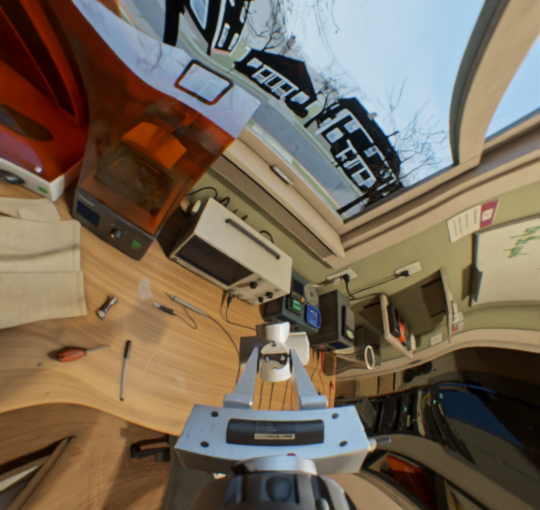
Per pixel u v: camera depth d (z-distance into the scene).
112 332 0.402
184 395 0.459
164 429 0.381
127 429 0.767
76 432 0.631
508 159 0.381
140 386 0.397
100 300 0.406
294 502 0.055
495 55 0.300
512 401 1.451
